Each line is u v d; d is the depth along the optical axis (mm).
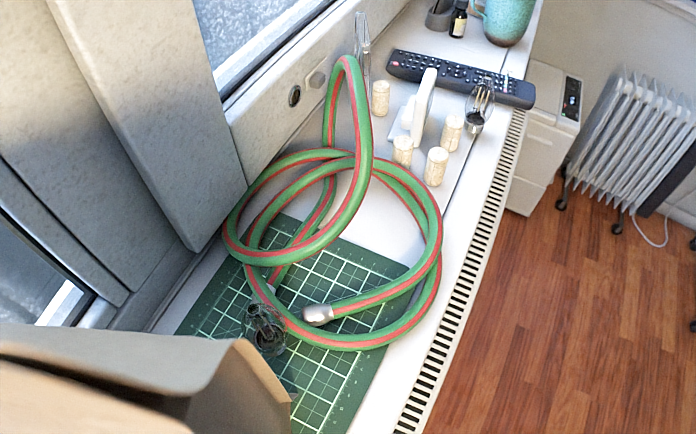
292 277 376
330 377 324
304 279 374
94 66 184
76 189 225
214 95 291
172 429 87
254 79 362
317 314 335
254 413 200
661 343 1169
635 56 1083
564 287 1310
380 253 392
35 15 152
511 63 574
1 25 137
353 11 449
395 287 347
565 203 1443
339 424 302
